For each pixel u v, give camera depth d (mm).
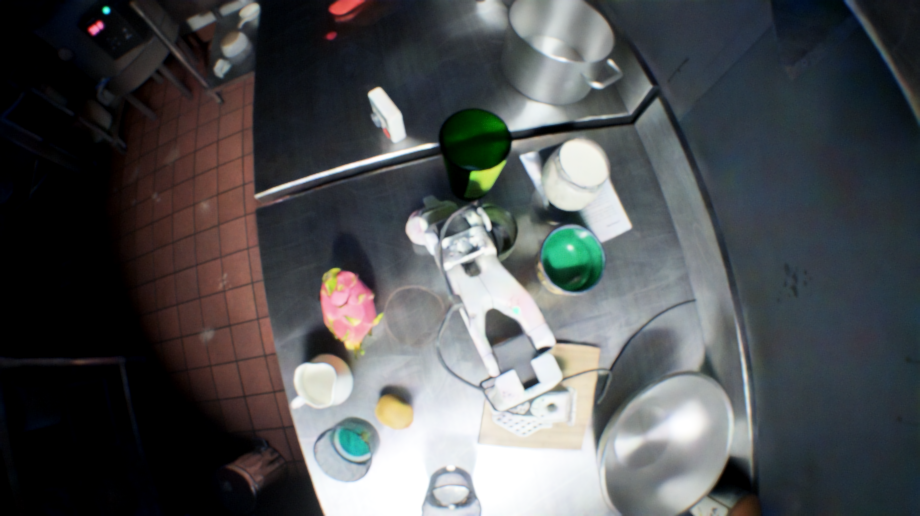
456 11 644
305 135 590
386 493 491
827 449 269
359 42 628
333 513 482
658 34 467
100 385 1103
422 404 518
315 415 512
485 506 488
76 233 1486
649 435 503
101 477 1025
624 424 508
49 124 1097
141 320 1406
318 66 618
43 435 1034
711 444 444
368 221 564
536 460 502
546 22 587
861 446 215
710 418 458
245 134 1572
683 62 440
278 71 618
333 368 450
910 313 166
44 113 1109
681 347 531
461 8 646
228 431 1330
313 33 636
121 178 1544
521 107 601
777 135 314
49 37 695
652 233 564
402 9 645
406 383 523
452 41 628
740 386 436
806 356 322
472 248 339
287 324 535
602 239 561
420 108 599
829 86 213
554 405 471
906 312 171
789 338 354
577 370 513
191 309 1422
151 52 1155
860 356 231
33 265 1445
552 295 546
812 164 271
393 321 538
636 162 587
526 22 583
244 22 1534
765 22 258
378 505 487
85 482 951
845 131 212
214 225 1491
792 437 340
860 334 232
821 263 287
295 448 1329
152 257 1463
